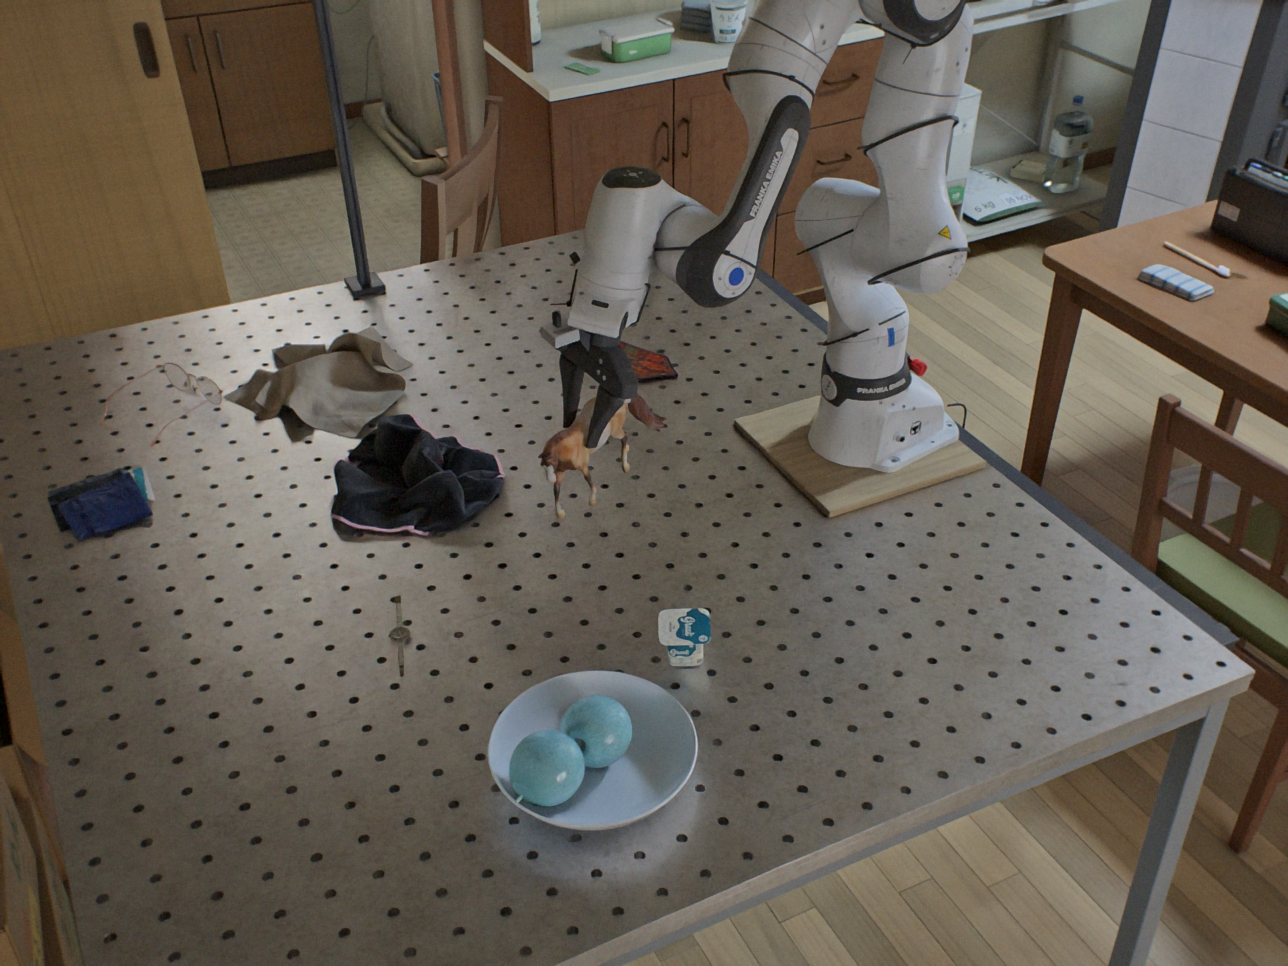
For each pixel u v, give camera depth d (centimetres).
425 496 191.2
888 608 174.5
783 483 196.9
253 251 462.9
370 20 544.1
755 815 147.3
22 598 178.1
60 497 194.6
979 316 422.1
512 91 367.7
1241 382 269.1
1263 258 296.5
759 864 142.1
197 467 201.6
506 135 381.3
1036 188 463.5
